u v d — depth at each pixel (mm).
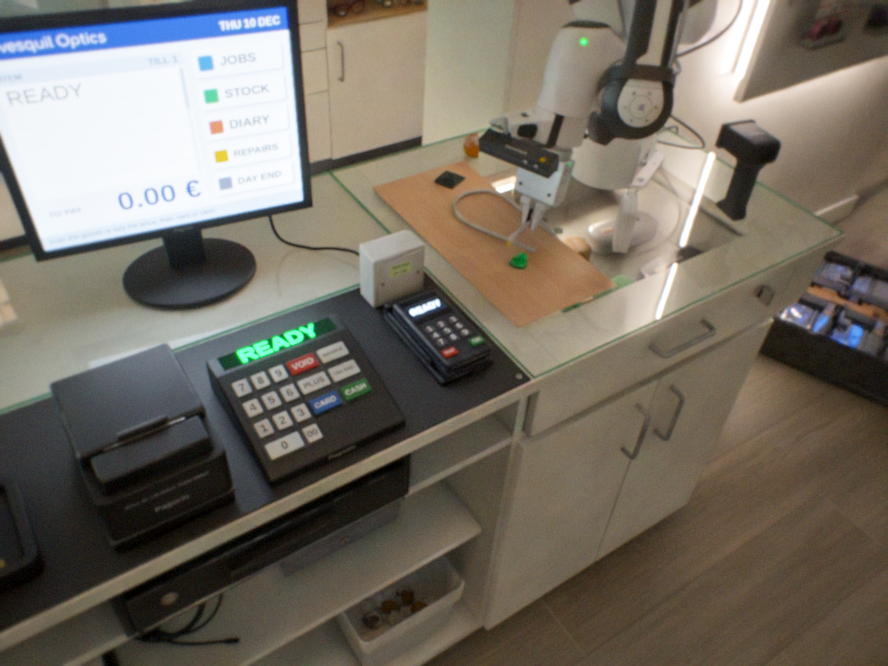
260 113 1099
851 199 3148
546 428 1266
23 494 928
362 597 1386
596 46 1111
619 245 1342
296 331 1089
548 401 1213
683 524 2050
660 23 1028
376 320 1195
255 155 1137
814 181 2887
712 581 1931
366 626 1647
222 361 1037
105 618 994
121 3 2630
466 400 1081
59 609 832
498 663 1745
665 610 1865
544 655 1765
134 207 1107
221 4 981
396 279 1197
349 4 2988
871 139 2943
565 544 1652
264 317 1182
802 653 1808
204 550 915
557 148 1190
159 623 973
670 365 1396
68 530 896
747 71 2079
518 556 1539
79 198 1063
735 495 2131
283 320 1182
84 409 880
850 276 2687
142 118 1030
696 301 1274
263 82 1071
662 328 1254
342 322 1111
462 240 1357
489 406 1090
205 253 1248
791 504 2120
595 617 1841
